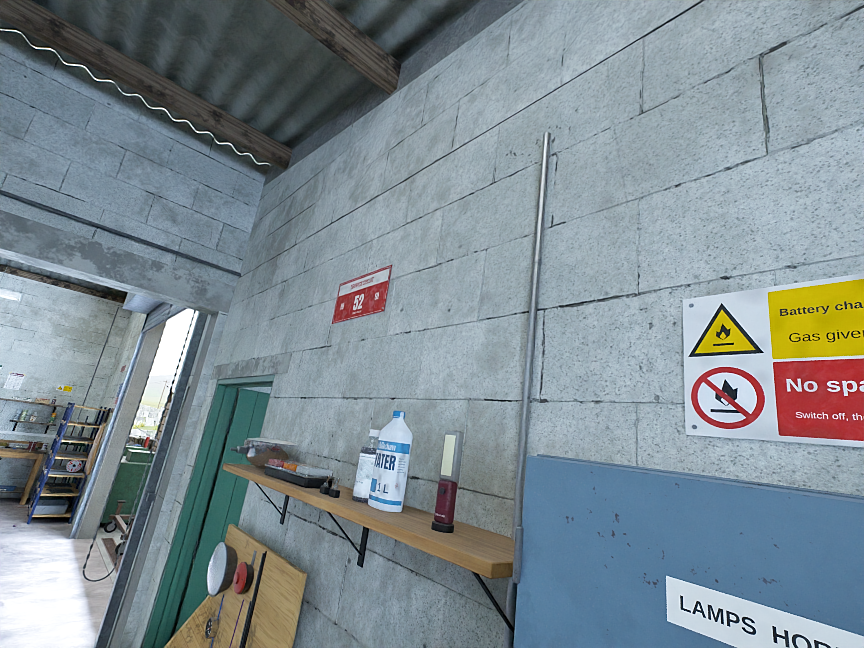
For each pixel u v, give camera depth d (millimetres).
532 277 1107
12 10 2286
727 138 867
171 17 2258
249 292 3014
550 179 1189
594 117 1136
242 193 3450
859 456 611
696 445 756
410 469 1278
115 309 9622
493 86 1513
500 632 927
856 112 725
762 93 844
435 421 1256
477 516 1053
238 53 2387
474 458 1110
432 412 1277
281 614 1364
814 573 284
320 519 1558
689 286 838
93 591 4633
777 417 682
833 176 723
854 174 704
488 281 1256
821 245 708
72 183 2767
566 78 1253
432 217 1571
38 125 2698
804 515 294
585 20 1262
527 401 1015
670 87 994
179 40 2373
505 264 1224
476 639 965
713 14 968
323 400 1791
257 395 3071
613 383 895
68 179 2756
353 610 1292
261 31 2169
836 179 719
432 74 1881
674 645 326
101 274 2801
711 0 982
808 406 660
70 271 2771
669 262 880
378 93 2277
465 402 1189
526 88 1375
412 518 1029
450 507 926
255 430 3031
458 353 1266
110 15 2326
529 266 1155
